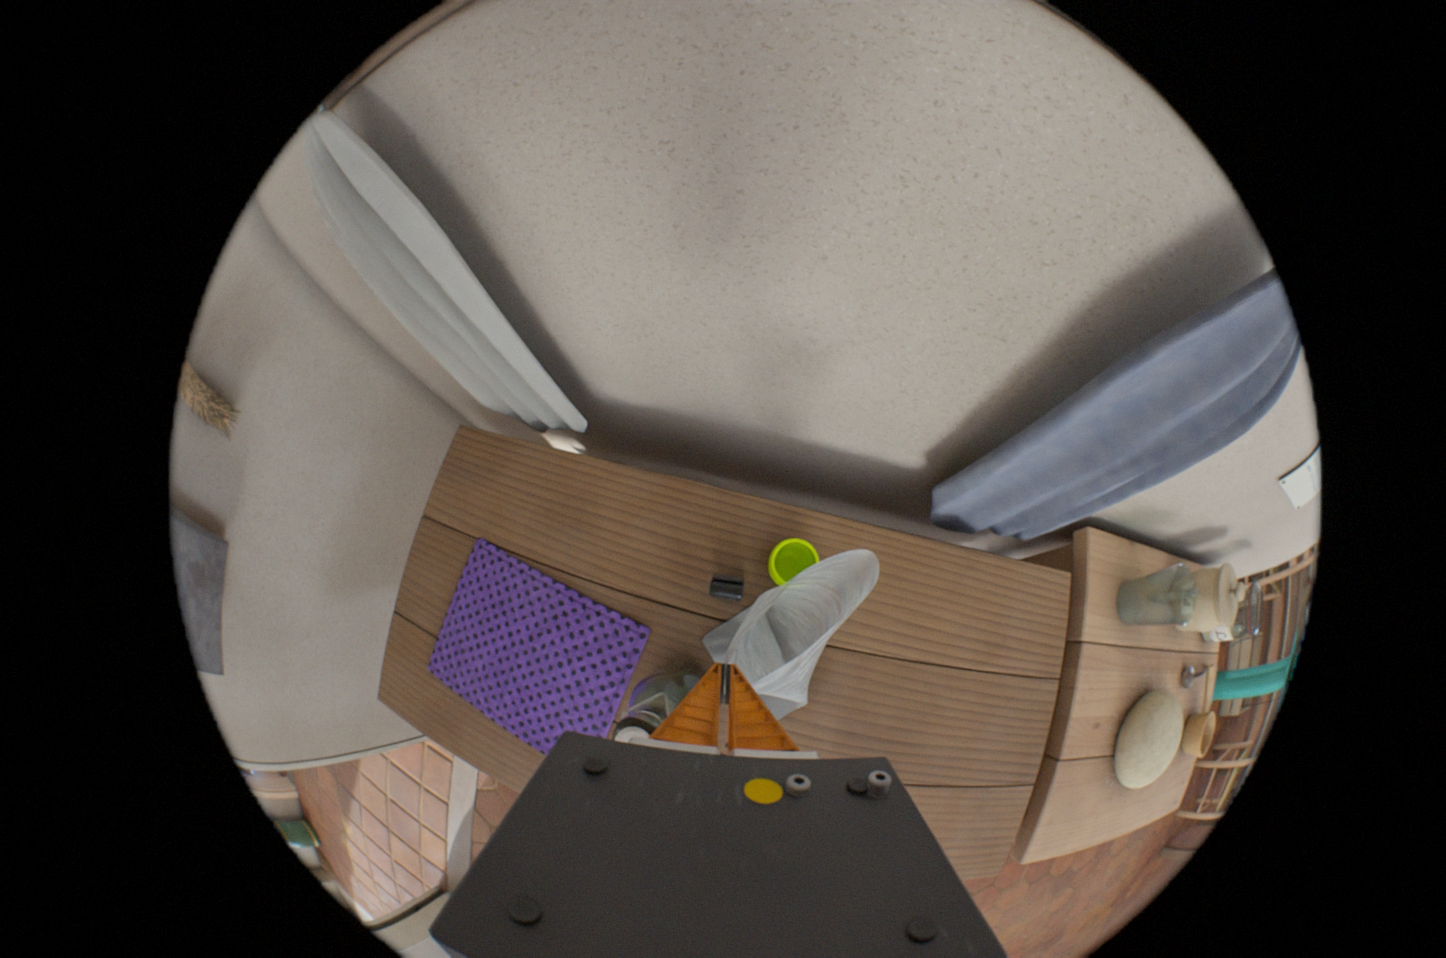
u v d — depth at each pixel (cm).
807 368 37.4
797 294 28.5
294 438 36.9
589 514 46.1
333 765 89.3
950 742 37.3
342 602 50.9
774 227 22.9
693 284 30.0
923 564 44.0
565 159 19.3
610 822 6.2
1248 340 8.0
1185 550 44.6
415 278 23.0
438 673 39.0
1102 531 45.0
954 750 36.9
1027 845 31.6
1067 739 36.0
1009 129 11.5
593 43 11.0
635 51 11.8
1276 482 17.6
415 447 67.3
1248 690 57.1
